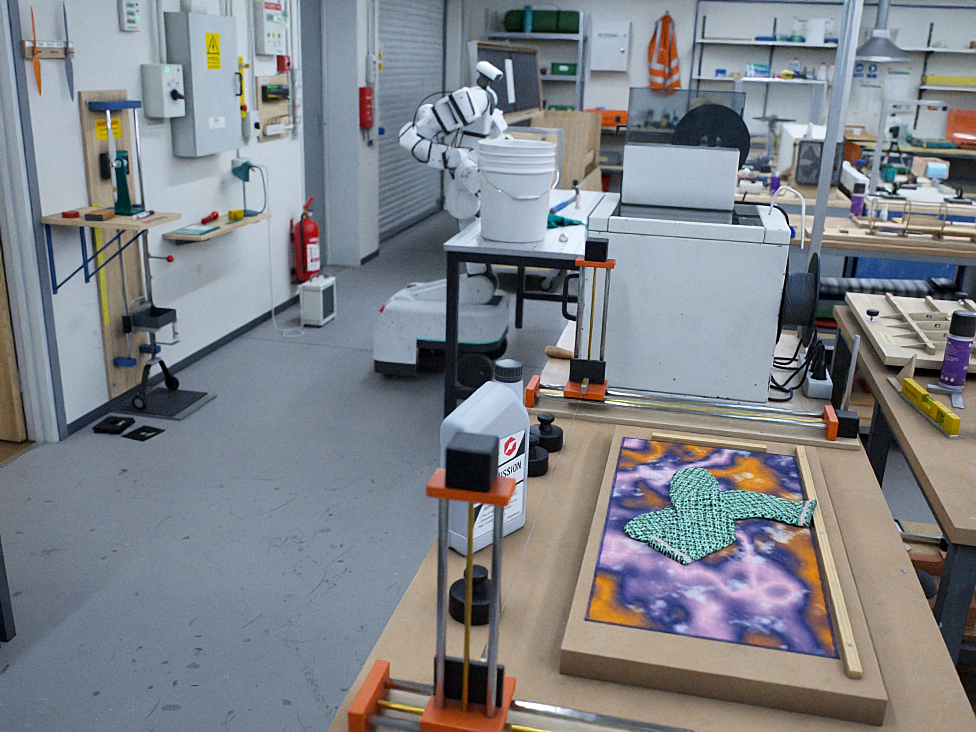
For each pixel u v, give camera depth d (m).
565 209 4.416
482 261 3.493
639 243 1.873
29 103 3.247
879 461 2.052
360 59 6.365
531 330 5.310
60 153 3.438
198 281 4.531
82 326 3.675
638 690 1.047
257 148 5.000
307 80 6.141
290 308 5.596
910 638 1.158
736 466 1.559
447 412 3.716
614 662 1.049
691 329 1.903
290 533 2.976
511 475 1.347
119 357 3.890
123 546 2.860
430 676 1.059
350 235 6.688
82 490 3.212
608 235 1.882
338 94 6.388
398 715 0.976
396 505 3.187
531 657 1.099
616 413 1.844
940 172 4.938
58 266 3.494
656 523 1.338
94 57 3.572
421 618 1.168
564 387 1.904
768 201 5.133
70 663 2.305
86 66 3.531
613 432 1.780
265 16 4.802
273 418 3.906
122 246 3.854
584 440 1.738
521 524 1.396
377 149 6.898
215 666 2.316
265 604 2.587
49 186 3.397
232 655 2.362
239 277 4.950
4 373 3.477
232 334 4.929
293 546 2.898
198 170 4.423
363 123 6.457
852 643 1.069
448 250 3.497
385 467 3.479
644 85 9.096
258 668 2.315
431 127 3.992
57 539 2.885
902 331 2.229
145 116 3.940
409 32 7.806
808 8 8.563
